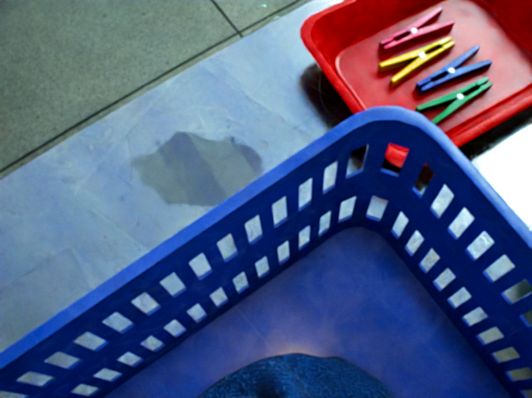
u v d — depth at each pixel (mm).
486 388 381
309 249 415
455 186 316
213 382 389
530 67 472
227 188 442
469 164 304
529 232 290
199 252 311
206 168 449
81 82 1479
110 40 1525
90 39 1529
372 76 472
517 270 306
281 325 402
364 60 477
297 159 308
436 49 478
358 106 421
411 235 387
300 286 411
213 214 298
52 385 323
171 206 438
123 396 386
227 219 302
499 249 310
